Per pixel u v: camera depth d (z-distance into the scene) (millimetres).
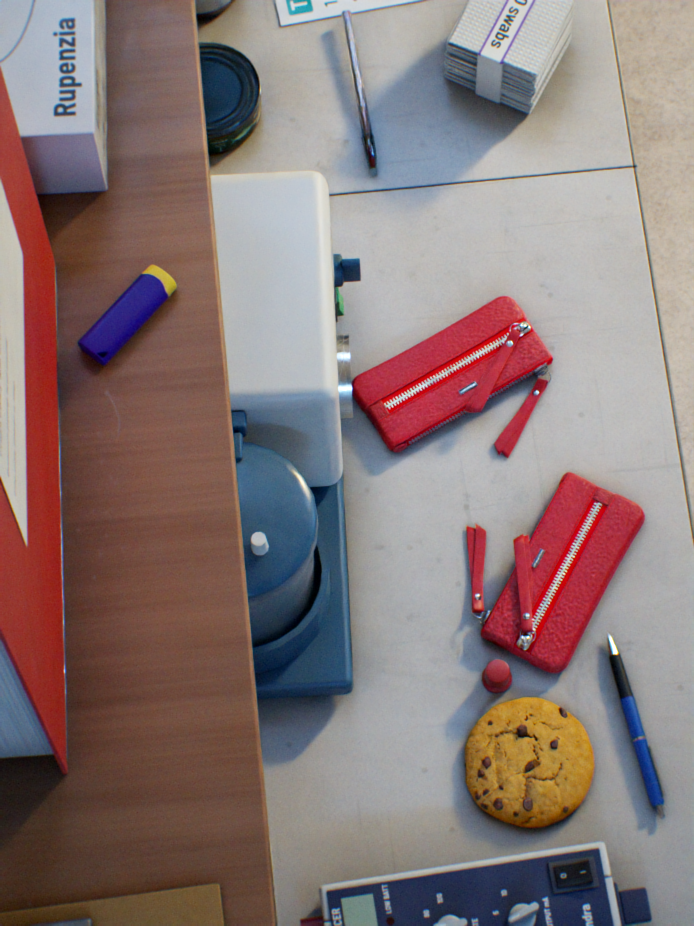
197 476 1356
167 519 1347
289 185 1813
